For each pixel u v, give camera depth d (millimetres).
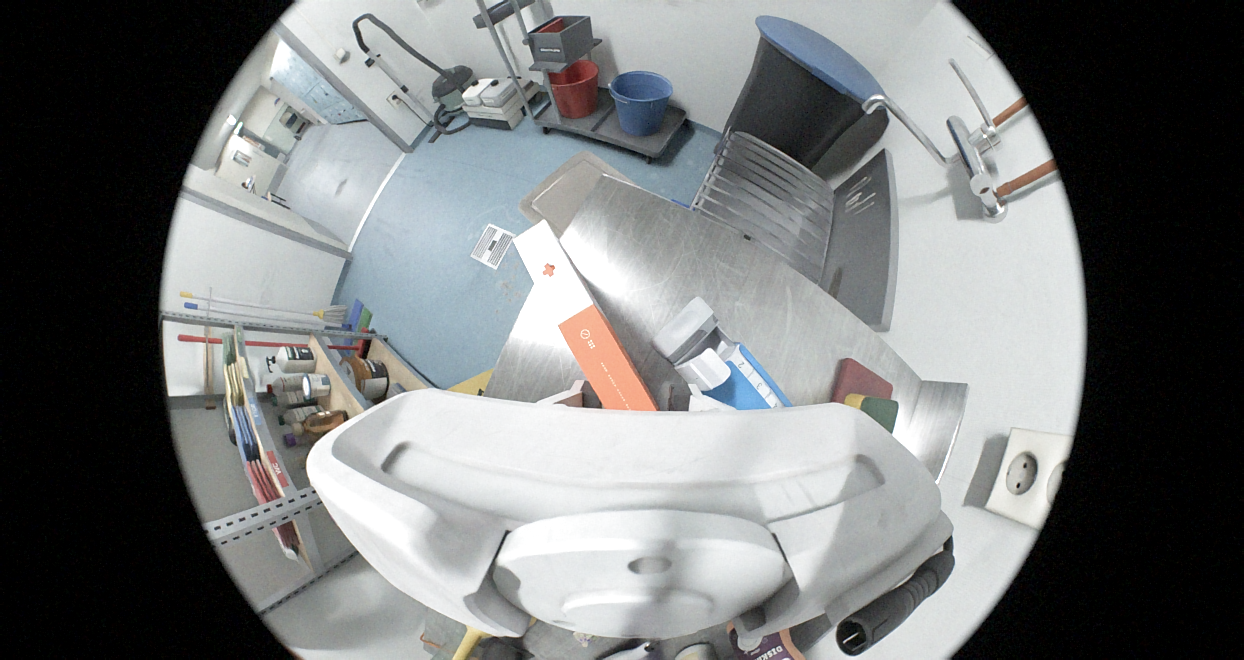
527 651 175
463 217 1179
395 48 510
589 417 83
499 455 60
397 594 289
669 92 841
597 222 214
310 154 1491
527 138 1206
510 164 1194
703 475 56
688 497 52
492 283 1144
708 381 143
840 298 438
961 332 142
